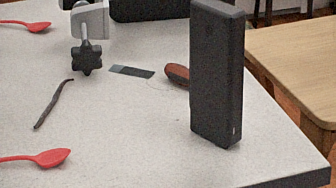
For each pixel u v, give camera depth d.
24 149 1.036
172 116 1.111
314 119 1.298
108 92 1.174
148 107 1.134
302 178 0.990
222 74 0.993
